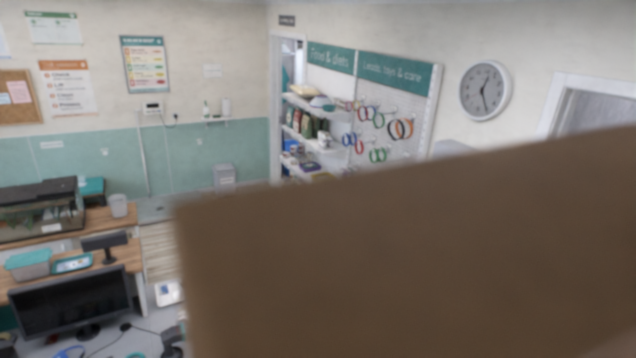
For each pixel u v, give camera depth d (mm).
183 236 88
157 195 4656
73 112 3892
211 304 67
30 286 1583
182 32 4066
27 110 3698
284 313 66
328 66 3137
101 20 3695
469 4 1873
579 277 79
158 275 3370
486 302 71
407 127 2372
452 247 88
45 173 3997
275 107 4714
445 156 146
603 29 1379
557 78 1536
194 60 4235
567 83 1505
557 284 77
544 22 1561
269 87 4676
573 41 1474
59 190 2588
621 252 89
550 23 1541
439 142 2041
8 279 1717
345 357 58
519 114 1721
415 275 77
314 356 58
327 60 3137
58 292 1636
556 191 120
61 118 3868
